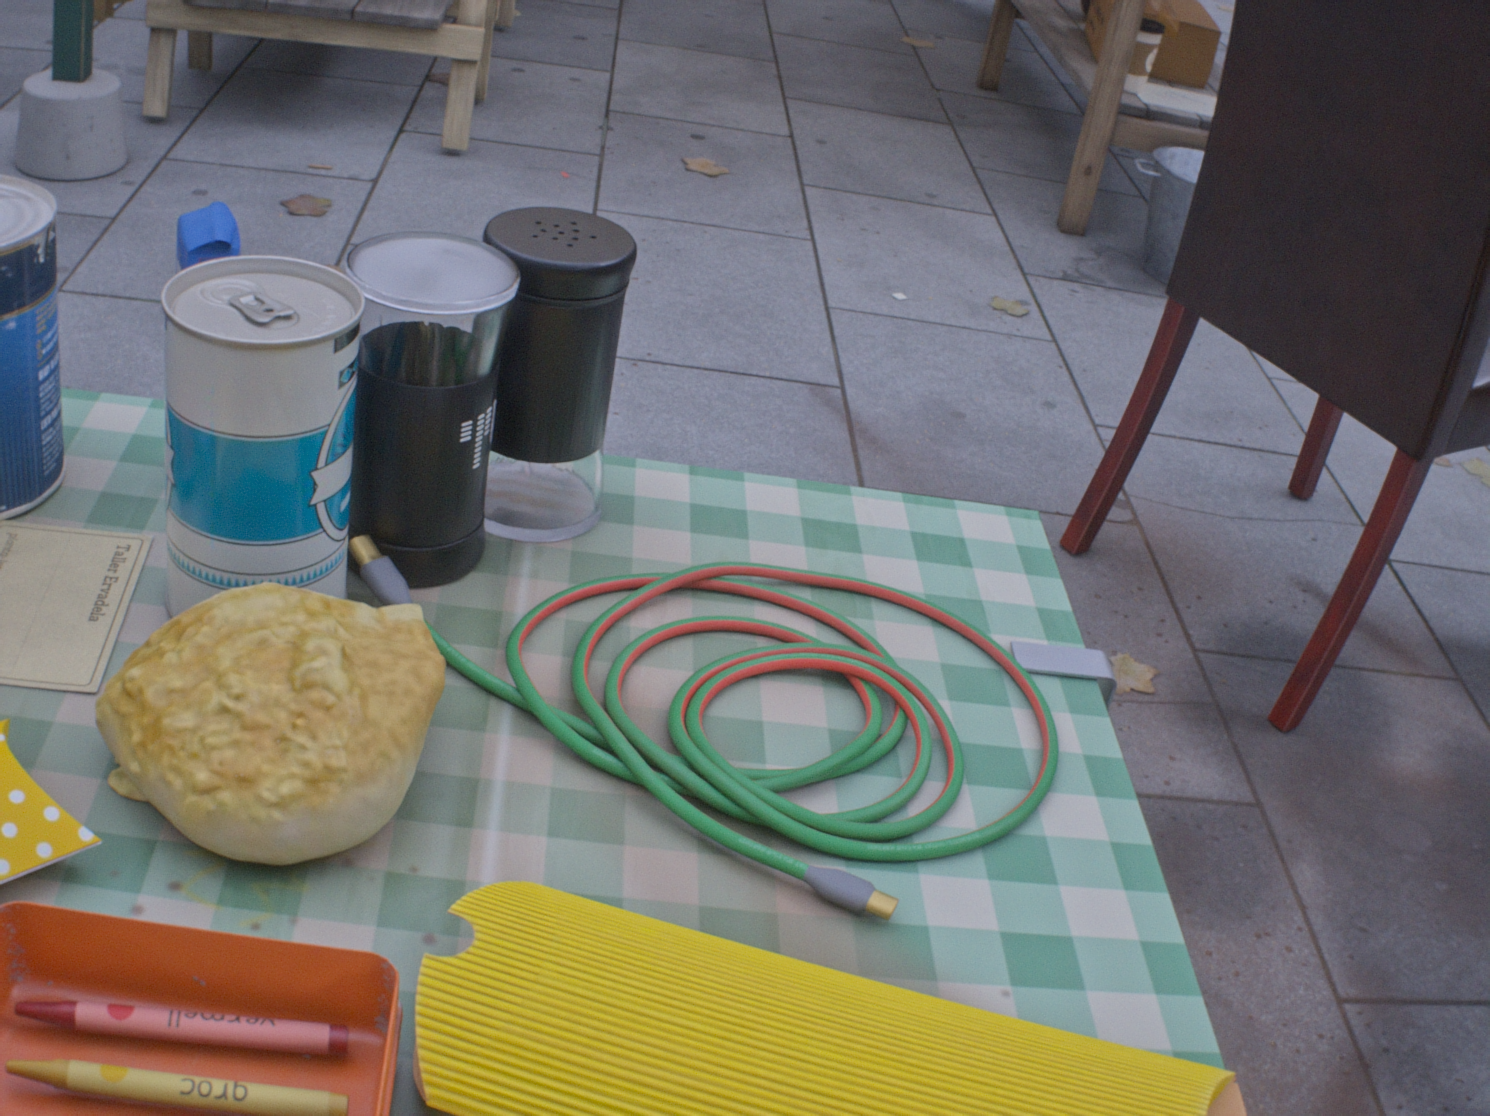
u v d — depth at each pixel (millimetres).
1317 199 1802
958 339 2739
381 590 593
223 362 509
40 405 602
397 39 2959
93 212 2612
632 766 542
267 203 2749
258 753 469
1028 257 3137
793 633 631
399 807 519
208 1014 418
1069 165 3714
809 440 2343
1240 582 2218
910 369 2604
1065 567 2169
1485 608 2284
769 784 550
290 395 520
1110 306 3000
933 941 510
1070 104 4191
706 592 654
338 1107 402
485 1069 407
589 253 612
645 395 2373
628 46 3922
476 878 499
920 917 518
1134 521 2315
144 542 613
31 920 413
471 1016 414
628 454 2220
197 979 426
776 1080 411
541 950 434
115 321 2299
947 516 738
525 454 644
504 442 643
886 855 534
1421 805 1846
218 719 471
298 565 558
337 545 573
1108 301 3020
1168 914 537
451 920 482
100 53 3328
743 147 3399
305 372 519
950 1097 413
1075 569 2169
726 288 2750
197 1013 417
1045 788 576
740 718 590
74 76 2673
